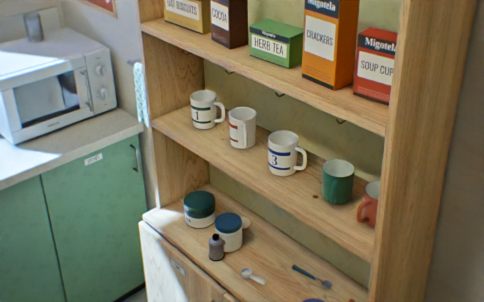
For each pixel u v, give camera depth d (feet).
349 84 4.102
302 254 5.688
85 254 7.897
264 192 4.738
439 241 4.578
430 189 4.173
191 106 5.605
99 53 7.530
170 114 5.963
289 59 4.325
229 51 4.720
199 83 6.159
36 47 7.641
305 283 5.341
